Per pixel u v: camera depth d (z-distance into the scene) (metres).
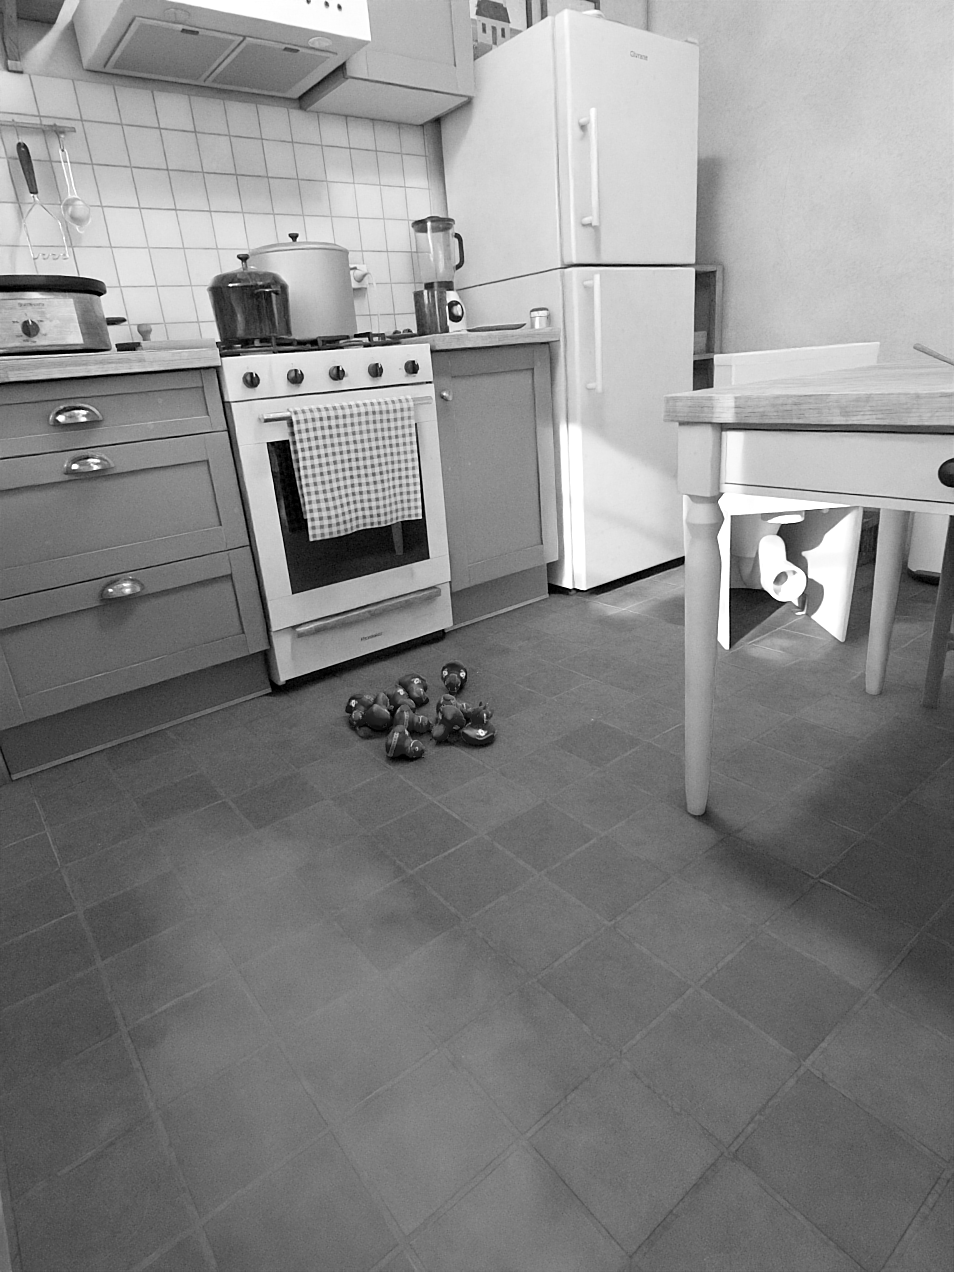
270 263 2.043
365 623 2.111
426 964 1.079
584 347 2.294
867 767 1.465
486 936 1.121
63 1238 0.767
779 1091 0.853
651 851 1.277
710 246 3.035
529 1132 0.832
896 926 1.072
